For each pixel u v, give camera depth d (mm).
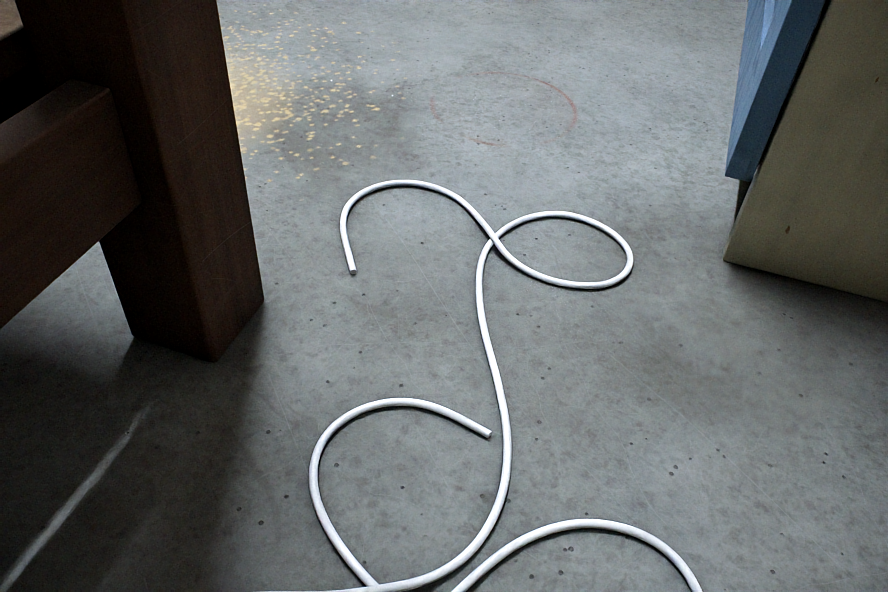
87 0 332
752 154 541
